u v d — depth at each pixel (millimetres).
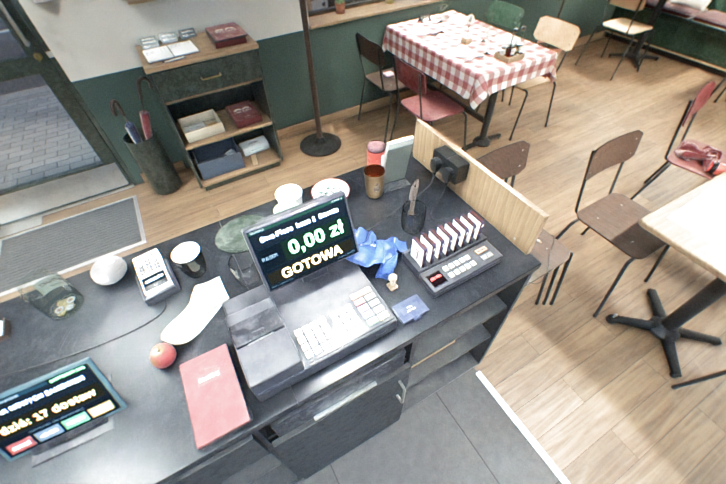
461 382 1786
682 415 1652
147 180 2920
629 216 1895
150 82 2295
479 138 3075
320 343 907
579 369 1808
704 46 3862
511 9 3164
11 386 910
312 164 3018
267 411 852
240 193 2799
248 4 2471
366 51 2802
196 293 1068
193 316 1004
